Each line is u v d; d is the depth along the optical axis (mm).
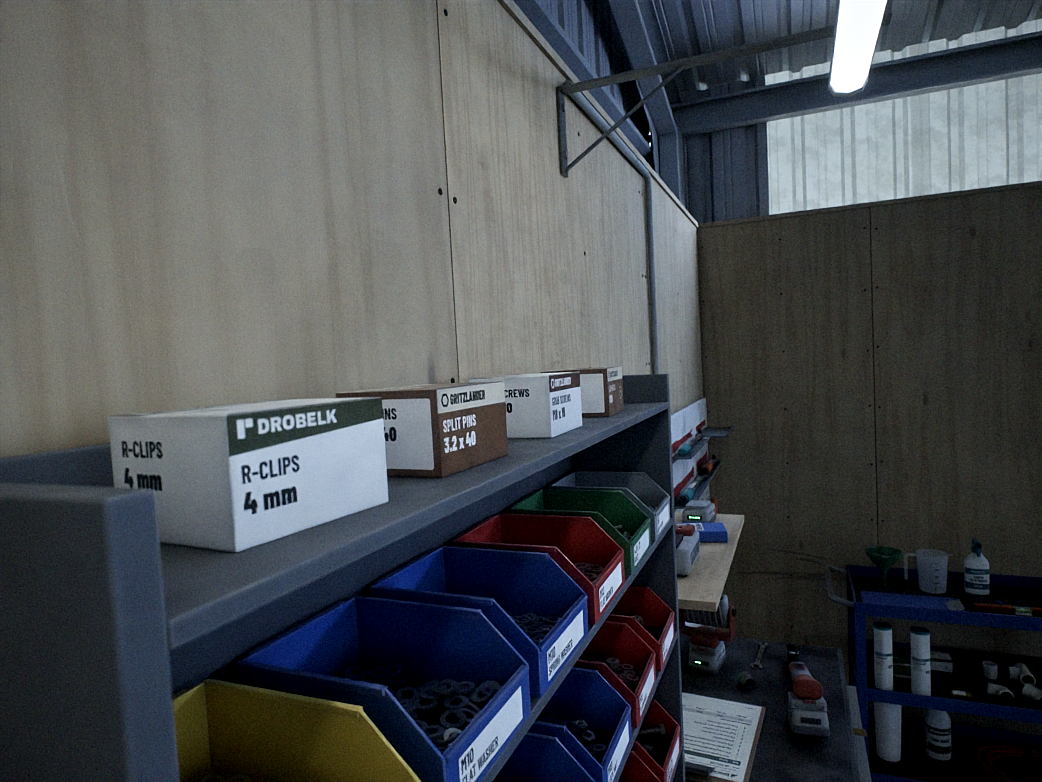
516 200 1079
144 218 461
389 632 608
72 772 241
